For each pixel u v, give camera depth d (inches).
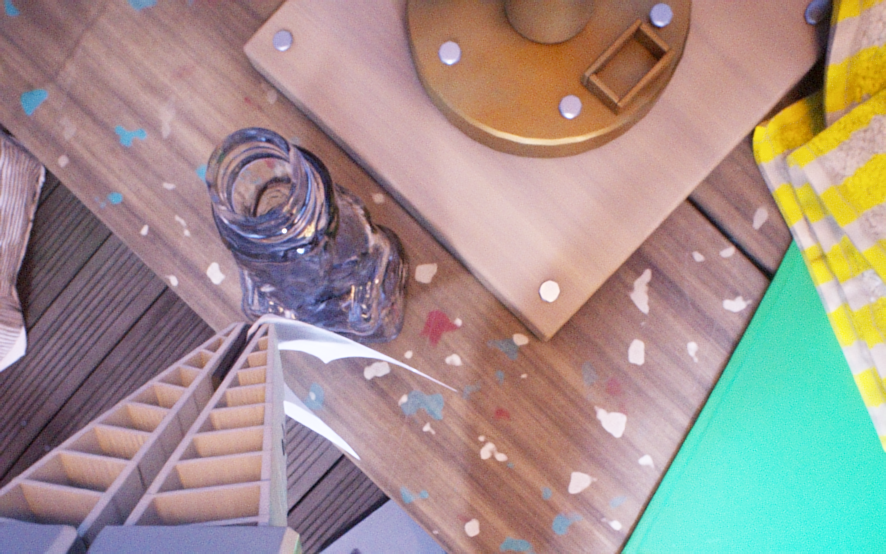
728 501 11.54
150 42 11.83
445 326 11.77
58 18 11.91
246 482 4.01
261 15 11.67
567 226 10.85
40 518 4.15
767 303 11.30
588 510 11.79
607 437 11.70
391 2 10.82
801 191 10.84
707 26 10.50
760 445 11.45
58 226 44.29
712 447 11.50
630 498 11.73
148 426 5.01
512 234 10.91
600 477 11.75
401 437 11.94
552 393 11.72
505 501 11.88
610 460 11.72
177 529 3.37
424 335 11.81
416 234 11.72
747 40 10.47
